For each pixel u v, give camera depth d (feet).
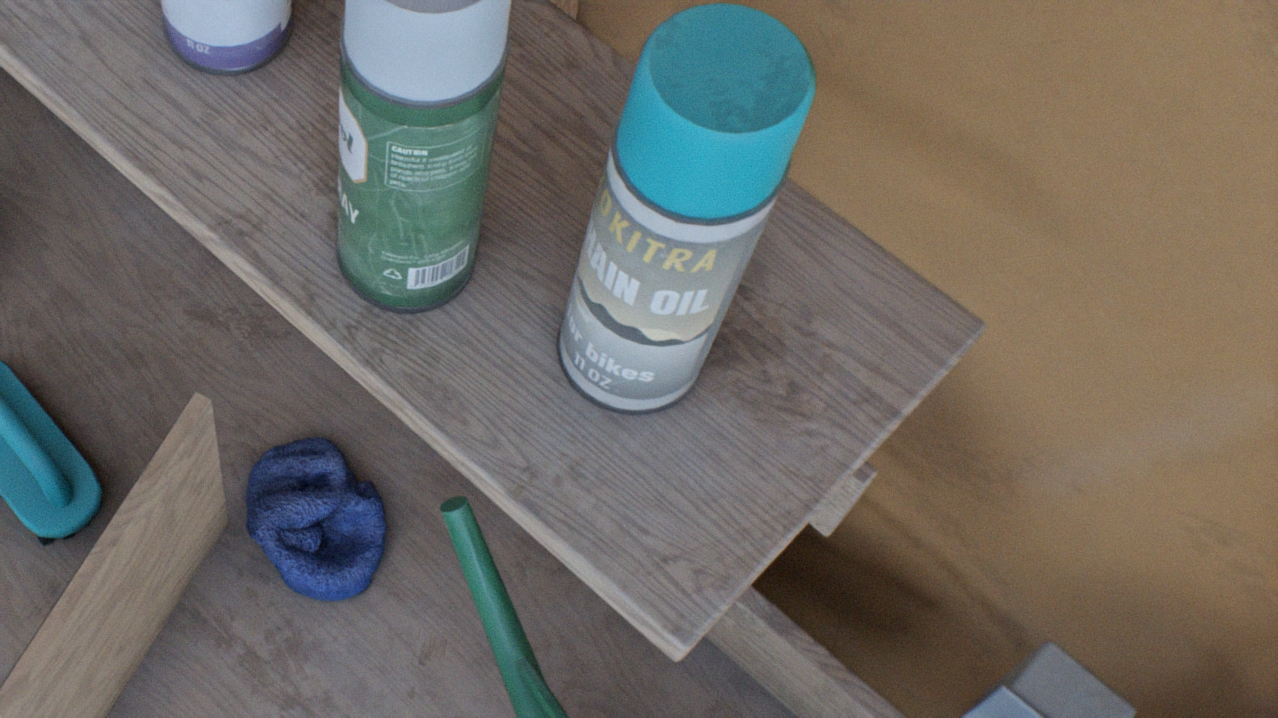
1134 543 3.274
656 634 2.455
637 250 2.202
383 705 4.055
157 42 2.922
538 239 2.734
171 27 2.849
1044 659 3.107
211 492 3.983
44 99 2.915
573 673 4.083
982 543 3.662
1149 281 2.786
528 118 2.839
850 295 2.679
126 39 2.926
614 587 2.471
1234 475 2.945
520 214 2.756
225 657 4.115
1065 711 3.064
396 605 4.166
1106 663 3.619
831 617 4.418
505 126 2.833
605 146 2.812
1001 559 3.649
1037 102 2.706
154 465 3.562
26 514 4.145
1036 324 3.060
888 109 2.971
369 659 4.106
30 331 4.524
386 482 4.312
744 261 2.243
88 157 4.769
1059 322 3.011
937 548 3.810
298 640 4.130
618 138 2.133
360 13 2.098
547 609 4.155
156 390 4.440
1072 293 2.938
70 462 4.205
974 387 3.317
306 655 4.113
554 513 2.522
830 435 2.572
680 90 1.981
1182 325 2.798
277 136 2.831
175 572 4.018
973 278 3.103
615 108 2.845
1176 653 3.412
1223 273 2.660
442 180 2.342
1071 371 3.075
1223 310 2.711
